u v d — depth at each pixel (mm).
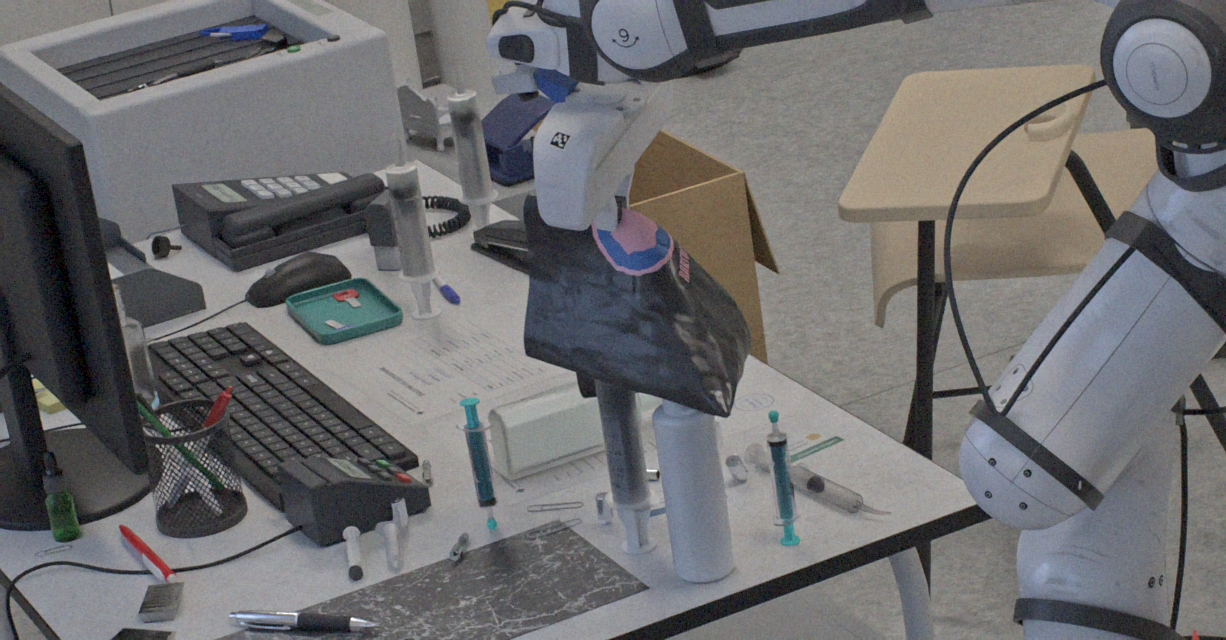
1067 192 4336
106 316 2710
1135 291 2256
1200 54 2108
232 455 2856
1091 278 2292
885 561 4429
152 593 2732
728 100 6343
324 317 3292
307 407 3040
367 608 2674
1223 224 2204
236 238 3454
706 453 2590
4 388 2952
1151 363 2271
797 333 5212
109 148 3651
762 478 2801
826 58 6501
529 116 3886
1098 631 2390
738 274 4628
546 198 2446
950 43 6479
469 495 2853
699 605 2599
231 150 3719
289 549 2802
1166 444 2401
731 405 2527
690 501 2600
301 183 3606
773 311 5312
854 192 3860
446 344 3185
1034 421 2273
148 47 3970
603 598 2631
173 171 3694
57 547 2870
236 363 3179
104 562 2830
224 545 2828
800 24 2255
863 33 6618
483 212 3441
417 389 3090
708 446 2590
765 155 6018
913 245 4210
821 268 5457
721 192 4578
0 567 2851
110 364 2728
